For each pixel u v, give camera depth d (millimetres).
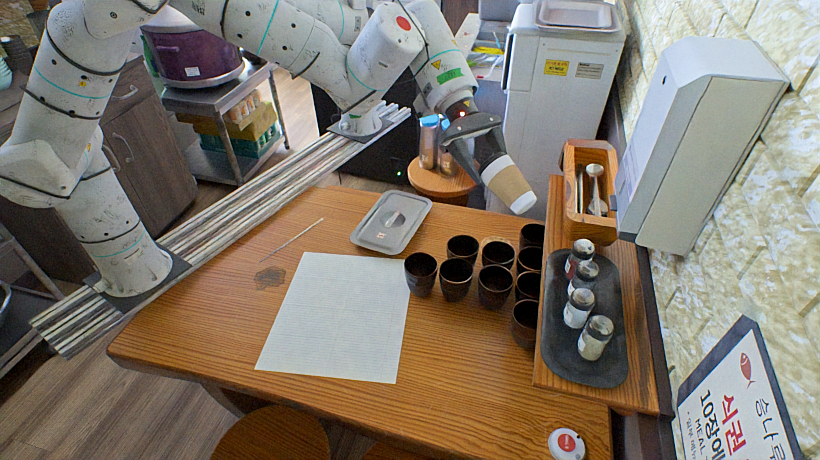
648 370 710
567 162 1011
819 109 457
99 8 610
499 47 2102
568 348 738
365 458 1076
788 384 430
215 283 1117
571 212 879
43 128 714
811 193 447
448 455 817
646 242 715
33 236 1863
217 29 718
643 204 672
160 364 948
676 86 559
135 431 1563
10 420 1596
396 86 2207
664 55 635
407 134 2373
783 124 515
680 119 575
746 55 571
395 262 1166
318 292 1092
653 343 748
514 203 748
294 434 1120
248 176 2557
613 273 837
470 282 1014
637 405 667
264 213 1285
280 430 1128
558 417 856
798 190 470
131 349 976
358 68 783
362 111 873
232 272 1145
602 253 907
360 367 938
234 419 1593
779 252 481
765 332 480
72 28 631
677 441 638
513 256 1062
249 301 1073
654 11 1219
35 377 1722
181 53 2079
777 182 509
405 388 902
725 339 552
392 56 741
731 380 522
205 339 994
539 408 869
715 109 555
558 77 1467
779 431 426
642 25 1335
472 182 1920
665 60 626
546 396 887
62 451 1514
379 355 959
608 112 1517
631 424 830
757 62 554
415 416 859
